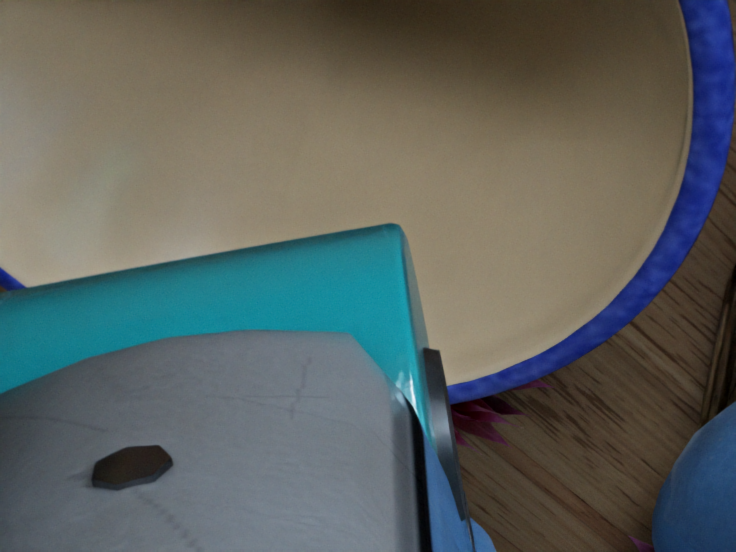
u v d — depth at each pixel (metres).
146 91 0.333
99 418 0.052
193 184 0.336
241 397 0.052
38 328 0.060
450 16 0.341
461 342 0.321
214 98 0.338
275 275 0.060
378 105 0.339
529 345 0.309
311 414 0.051
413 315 0.060
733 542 0.111
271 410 0.051
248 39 0.342
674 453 0.510
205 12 0.339
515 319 0.315
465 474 0.537
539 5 0.324
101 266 0.330
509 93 0.325
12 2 0.314
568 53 0.312
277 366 0.054
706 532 0.113
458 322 0.322
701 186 0.273
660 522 0.116
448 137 0.332
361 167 0.337
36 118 0.323
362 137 0.338
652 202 0.288
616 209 0.298
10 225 0.323
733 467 0.112
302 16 0.346
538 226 0.314
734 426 0.114
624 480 0.523
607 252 0.299
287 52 0.343
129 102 0.332
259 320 0.059
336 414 0.051
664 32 0.273
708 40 0.253
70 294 0.062
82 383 0.054
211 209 0.336
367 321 0.059
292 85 0.342
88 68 0.327
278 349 0.055
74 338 0.060
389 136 0.337
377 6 0.347
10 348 0.060
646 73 0.285
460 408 0.475
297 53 0.343
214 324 0.059
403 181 0.333
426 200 0.331
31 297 0.062
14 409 0.055
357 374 0.054
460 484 0.065
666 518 0.116
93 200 0.330
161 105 0.334
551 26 0.319
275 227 0.336
